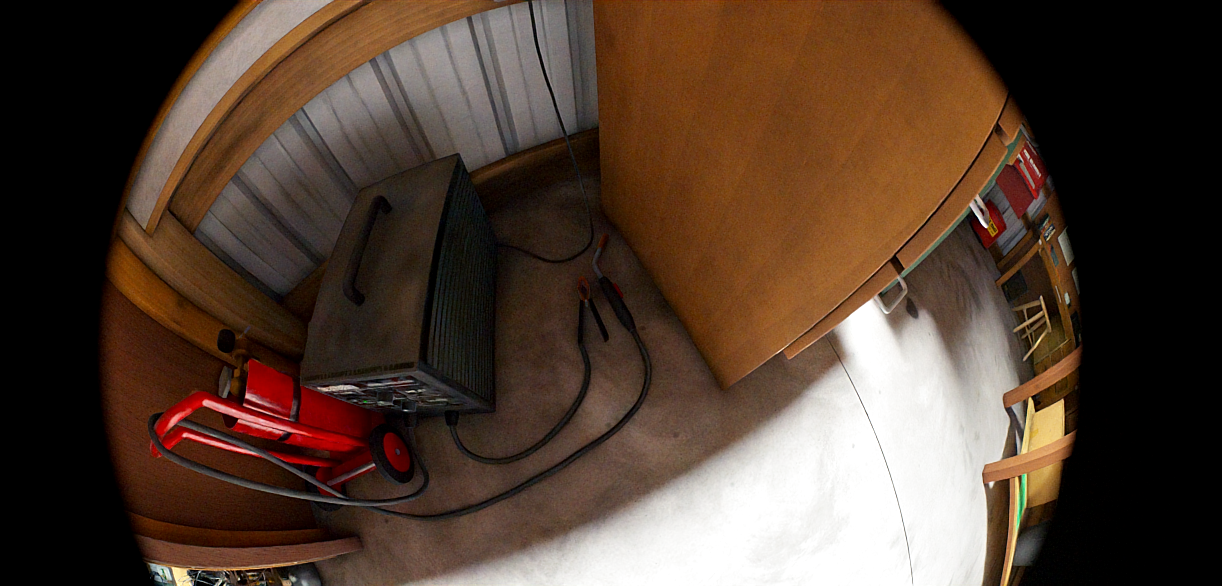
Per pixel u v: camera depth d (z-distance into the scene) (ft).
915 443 1.756
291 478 1.762
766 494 1.834
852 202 0.621
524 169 2.611
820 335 1.082
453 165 1.624
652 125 1.358
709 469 1.939
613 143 1.855
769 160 0.849
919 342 2.101
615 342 2.293
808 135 0.632
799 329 1.127
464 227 1.805
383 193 1.614
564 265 2.553
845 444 1.881
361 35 0.788
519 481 1.984
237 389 0.900
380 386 1.296
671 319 2.334
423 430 2.130
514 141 2.432
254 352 1.707
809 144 0.651
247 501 1.102
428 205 1.502
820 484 1.802
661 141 1.379
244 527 0.935
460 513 1.874
